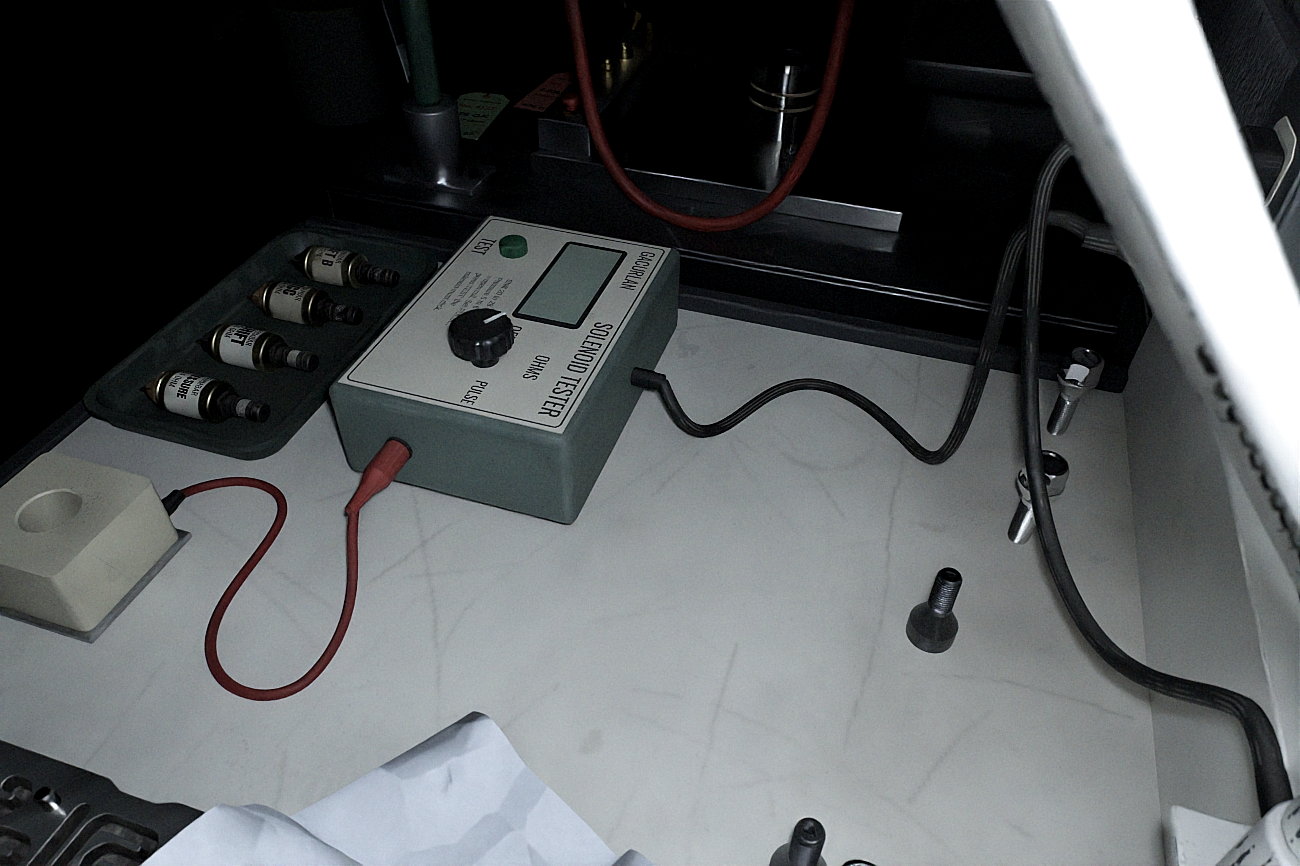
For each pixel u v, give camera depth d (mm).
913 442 554
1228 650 365
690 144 871
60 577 428
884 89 974
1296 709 320
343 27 2832
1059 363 605
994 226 804
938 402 595
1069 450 563
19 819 321
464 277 565
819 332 644
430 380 490
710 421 579
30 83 3242
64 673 439
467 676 440
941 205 830
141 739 415
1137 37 78
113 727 419
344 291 675
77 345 2138
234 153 2872
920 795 400
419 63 778
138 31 2546
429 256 677
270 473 540
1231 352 102
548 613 468
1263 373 103
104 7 3015
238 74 3335
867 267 752
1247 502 393
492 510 520
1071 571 493
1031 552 502
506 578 484
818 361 626
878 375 615
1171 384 509
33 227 2524
